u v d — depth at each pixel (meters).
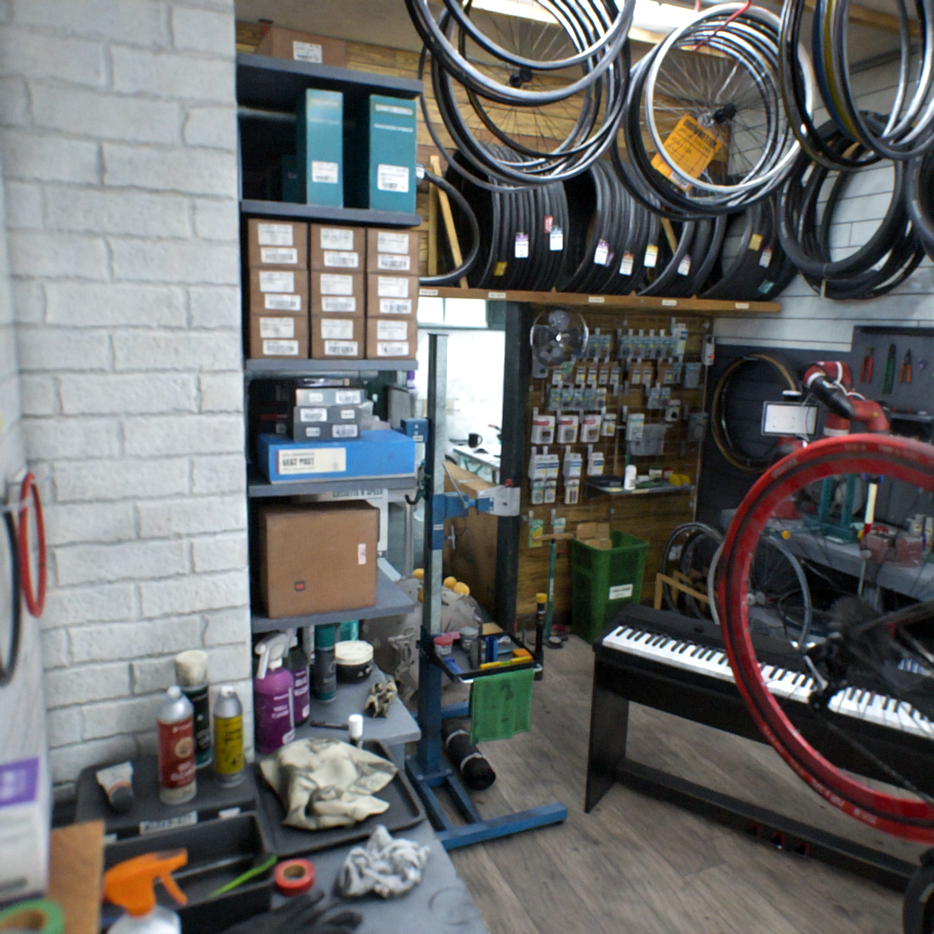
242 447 1.422
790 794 3.082
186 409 1.369
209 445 1.397
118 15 1.217
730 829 2.856
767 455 4.394
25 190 1.212
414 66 3.747
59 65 1.199
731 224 4.568
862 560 3.147
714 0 3.044
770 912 2.458
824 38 2.082
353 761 1.498
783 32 2.164
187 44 1.262
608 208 3.536
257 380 2.536
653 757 3.315
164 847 1.217
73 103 1.216
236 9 3.280
